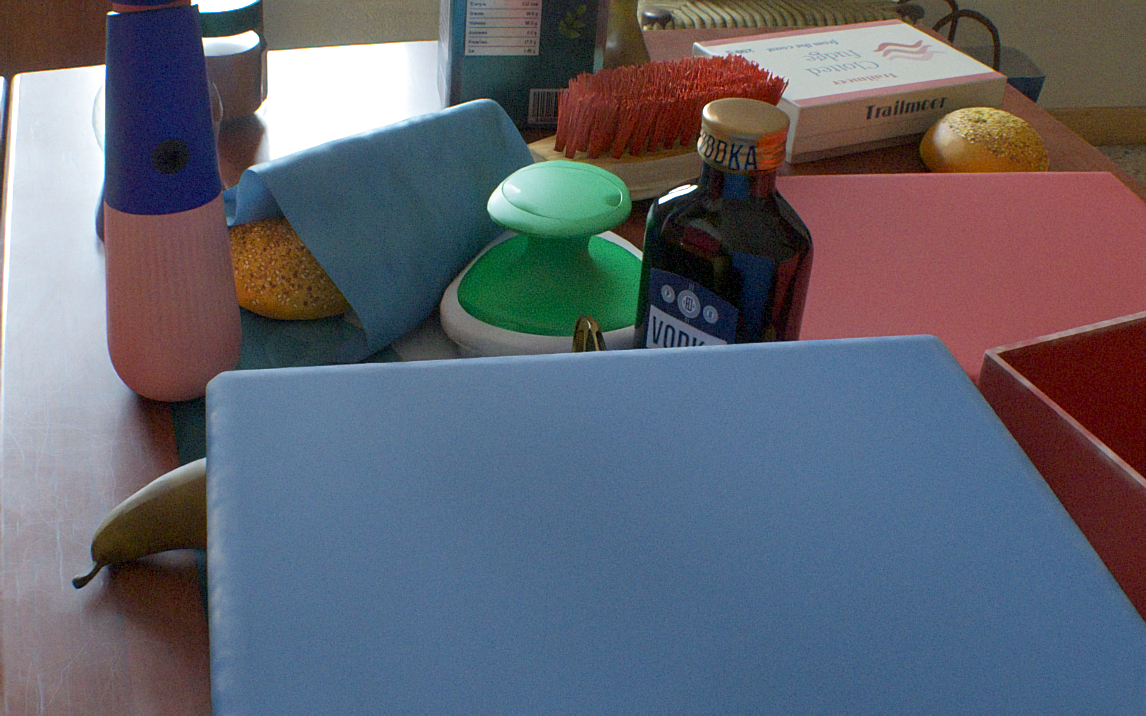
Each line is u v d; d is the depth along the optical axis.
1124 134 2.832
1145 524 0.404
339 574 0.316
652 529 0.337
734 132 0.499
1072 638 0.312
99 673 0.447
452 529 0.332
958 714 0.291
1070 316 0.617
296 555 0.320
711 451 0.364
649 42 0.959
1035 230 0.687
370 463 0.351
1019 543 0.340
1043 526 0.346
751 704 0.291
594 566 0.324
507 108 0.807
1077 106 2.772
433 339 0.629
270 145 0.786
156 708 0.437
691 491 0.350
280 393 0.373
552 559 0.326
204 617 0.474
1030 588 0.326
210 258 0.544
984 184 0.727
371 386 0.378
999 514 0.349
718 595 0.319
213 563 0.318
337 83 0.865
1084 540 0.342
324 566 0.318
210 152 0.528
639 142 0.730
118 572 0.489
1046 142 0.870
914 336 0.418
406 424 0.365
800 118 0.788
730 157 0.505
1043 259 0.661
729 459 0.362
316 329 0.629
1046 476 0.442
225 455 0.349
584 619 0.310
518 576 0.320
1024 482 0.361
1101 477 0.419
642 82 0.737
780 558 0.331
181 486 0.480
